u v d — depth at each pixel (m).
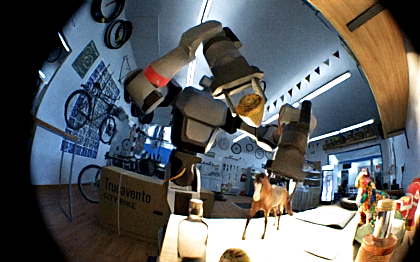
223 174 6.722
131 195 0.964
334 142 4.823
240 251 0.095
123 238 0.738
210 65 0.252
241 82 0.247
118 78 1.912
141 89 0.239
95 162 1.695
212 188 5.946
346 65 1.635
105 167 0.885
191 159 0.561
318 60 1.876
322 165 5.406
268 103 3.924
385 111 0.242
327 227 0.243
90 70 0.924
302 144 0.298
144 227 0.931
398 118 0.216
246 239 0.216
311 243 0.174
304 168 4.029
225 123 0.712
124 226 0.825
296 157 0.302
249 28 1.612
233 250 0.100
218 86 0.234
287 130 0.331
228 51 0.229
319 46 1.548
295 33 1.483
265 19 1.369
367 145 3.191
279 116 0.380
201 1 1.086
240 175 7.170
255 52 2.151
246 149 7.666
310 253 0.138
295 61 2.124
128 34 1.286
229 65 0.238
